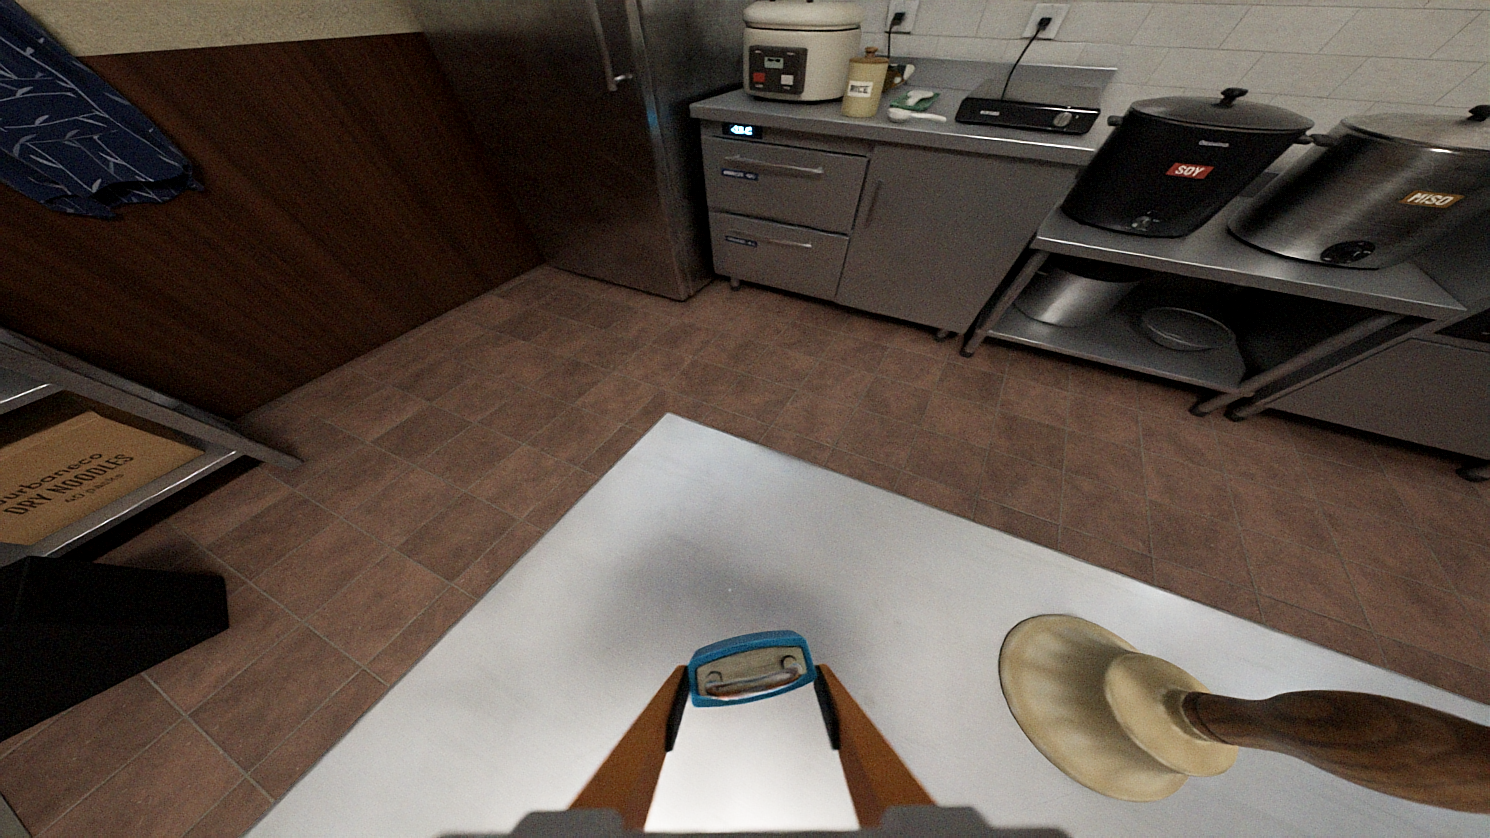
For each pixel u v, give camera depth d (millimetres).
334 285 1353
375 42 1182
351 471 1162
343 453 1206
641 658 216
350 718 777
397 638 871
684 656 217
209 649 854
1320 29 1004
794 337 1614
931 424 1303
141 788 708
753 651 126
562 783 183
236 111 1029
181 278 1074
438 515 1070
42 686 721
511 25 1055
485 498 1106
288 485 1129
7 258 864
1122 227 1066
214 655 846
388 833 172
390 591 937
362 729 195
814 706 203
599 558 254
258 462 1181
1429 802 98
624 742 89
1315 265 978
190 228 1050
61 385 773
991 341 1606
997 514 1085
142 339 1064
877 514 276
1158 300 1552
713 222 1507
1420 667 849
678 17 1053
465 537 1029
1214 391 1420
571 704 203
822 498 284
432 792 180
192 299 1106
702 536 264
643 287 1752
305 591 936
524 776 184
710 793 181
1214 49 1094
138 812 688
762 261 1563
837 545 261
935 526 270
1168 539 1040
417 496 1108
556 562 252
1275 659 219
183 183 999
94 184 879
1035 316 1438
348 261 1356
